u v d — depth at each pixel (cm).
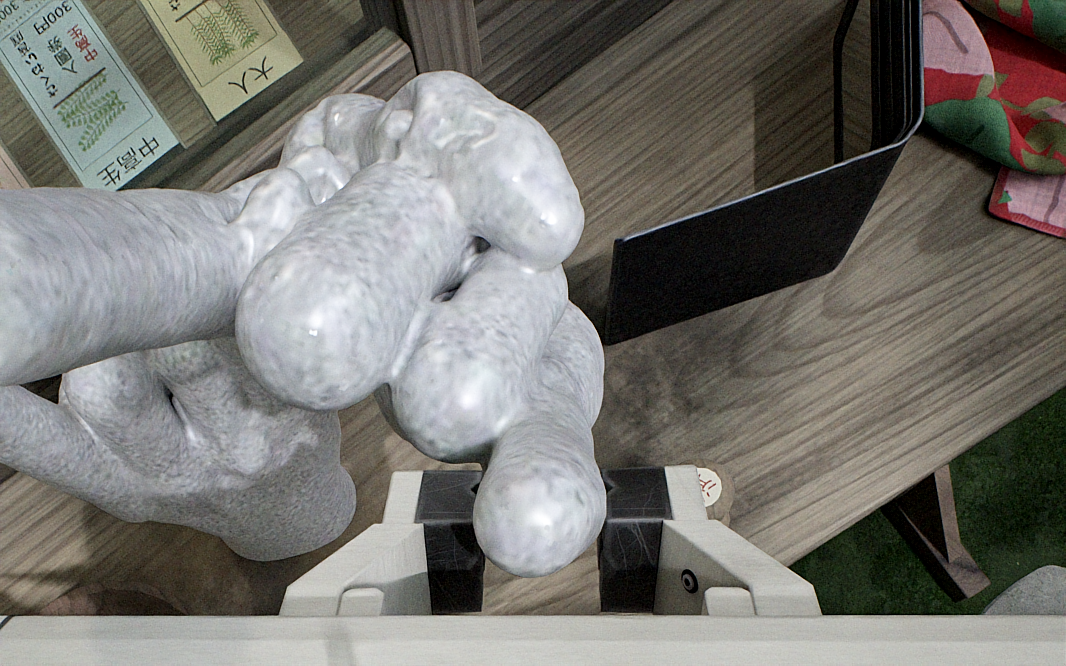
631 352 42.5
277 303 14.4
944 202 40.9
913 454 40.3
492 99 16.1
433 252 16.0
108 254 11.5
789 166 42.1
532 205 15.7
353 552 13.7
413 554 14.3
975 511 124.0
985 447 124.8
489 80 41.8
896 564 125.0
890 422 40.5
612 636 10.8
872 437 40.6
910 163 41.3
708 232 34.9
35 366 10.1
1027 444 124.0
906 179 41.3
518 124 15.6
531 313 16.4
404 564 14.2
